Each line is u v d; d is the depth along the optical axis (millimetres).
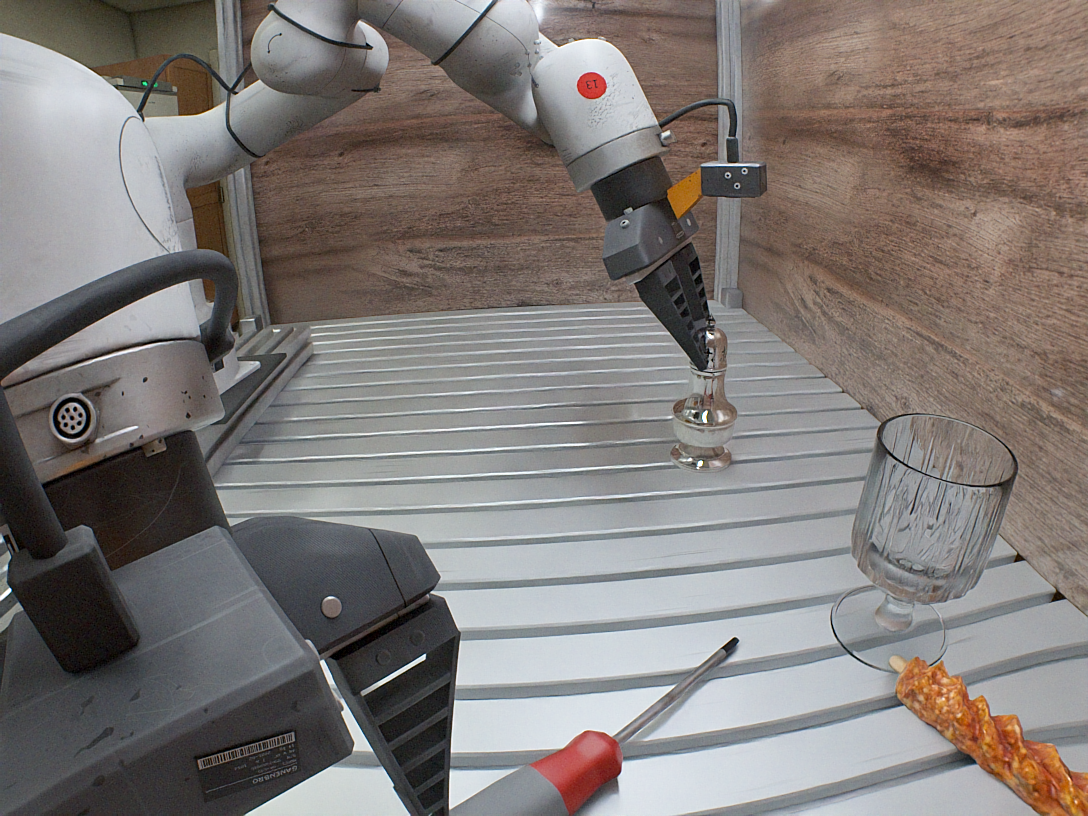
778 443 525
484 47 379
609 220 436
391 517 441
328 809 223
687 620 344
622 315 904
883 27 443
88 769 51
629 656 313
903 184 470
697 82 836
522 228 919
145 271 75
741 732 264
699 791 232
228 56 745
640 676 301
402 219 901
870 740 242
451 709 178
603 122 391
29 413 93
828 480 468
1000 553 355
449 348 790
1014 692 250
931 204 434
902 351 508
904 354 505
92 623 63
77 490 104
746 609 344
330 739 75
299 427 587
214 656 69
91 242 102
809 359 711
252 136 549
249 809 67
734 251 922
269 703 66
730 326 845
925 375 474
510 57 391
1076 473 300
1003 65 322
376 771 245
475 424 581
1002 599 314
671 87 838
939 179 416
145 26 3078
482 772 248
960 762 231
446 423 585
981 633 292
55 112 96
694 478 478
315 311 950
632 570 381
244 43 758
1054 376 317
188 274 86
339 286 937
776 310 800
